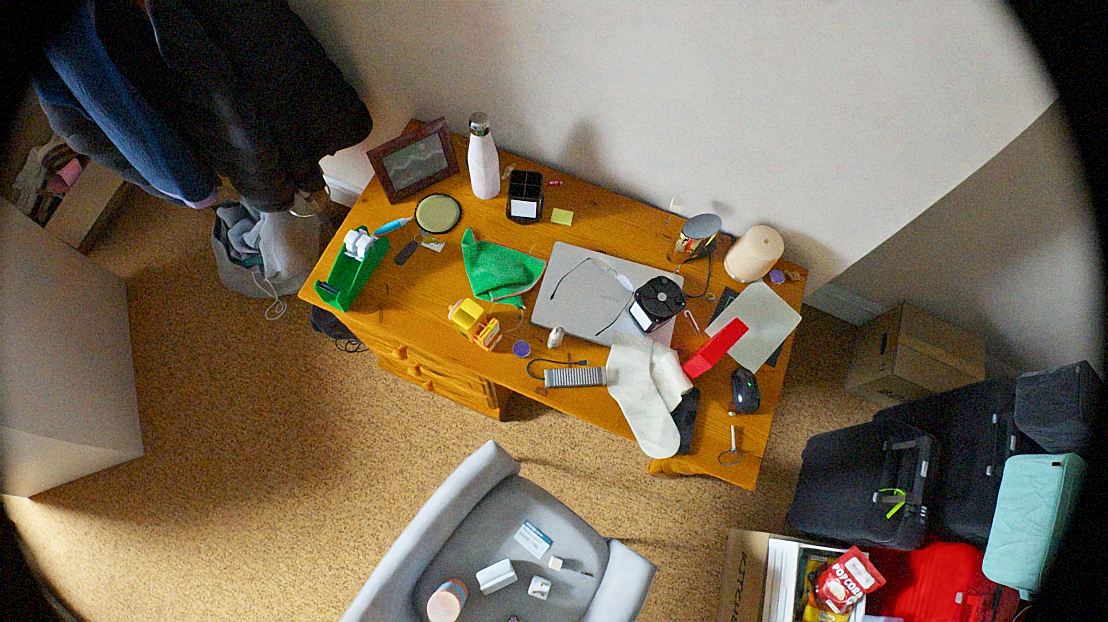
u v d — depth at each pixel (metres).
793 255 1.223
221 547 1.602
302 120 1.152
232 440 1.725
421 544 1.119
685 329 1.142
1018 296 1.441
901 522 1.223
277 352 1.842
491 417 1.764
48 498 1.601
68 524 1.578
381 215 1.207
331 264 1.158
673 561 1.660
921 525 1.216
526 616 1.162
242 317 1.881
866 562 1.204
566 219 1.217
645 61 0.897
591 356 1.110
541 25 0.915
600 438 1.789
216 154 1.059
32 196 1.735
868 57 0.706
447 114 1.277
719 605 1.600
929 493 1.249
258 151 1.015
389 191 1.179
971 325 1.682
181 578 1.557
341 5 1.053
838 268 1.191
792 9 0.695
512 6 0.899
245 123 0.935
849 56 0.720
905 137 0.797
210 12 0.814
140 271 1.926
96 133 1.014
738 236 1.248
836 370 1.913
